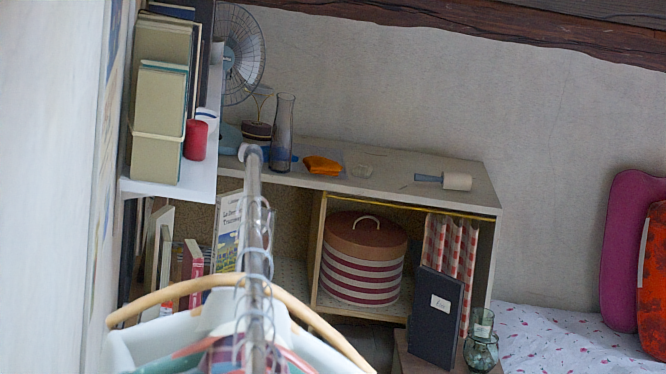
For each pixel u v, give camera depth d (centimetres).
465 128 545.1
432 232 510.5
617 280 539.7
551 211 554.5
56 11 169.2
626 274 538.3
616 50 474.5
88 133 234.1
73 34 193.1
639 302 526.1
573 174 551.6
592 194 553.9
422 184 514.3
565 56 540.8
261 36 532.8
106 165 285.2
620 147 550.2
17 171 145.8
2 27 126.0
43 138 167.5
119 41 291.7
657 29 459.6
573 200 554.0
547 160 549.7
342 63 536.8
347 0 465.7
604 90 544.7
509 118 545.1
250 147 233.1
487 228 520.8
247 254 196.9
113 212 325.6
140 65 314.1
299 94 538.5
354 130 542.9
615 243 540.7
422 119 543.3
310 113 540.4
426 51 537.5
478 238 535.8
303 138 537.9
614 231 541.0
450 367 475.0
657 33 457.8
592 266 560.6
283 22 532.0
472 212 551.2
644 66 478.4
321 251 551.4
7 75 132.1
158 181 316.3
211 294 206.8
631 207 539.7
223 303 205.3
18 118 142.9
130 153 322.4
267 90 523.3
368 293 521.2
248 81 505.2
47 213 179.4
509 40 473.3
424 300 477.1
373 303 522.6
